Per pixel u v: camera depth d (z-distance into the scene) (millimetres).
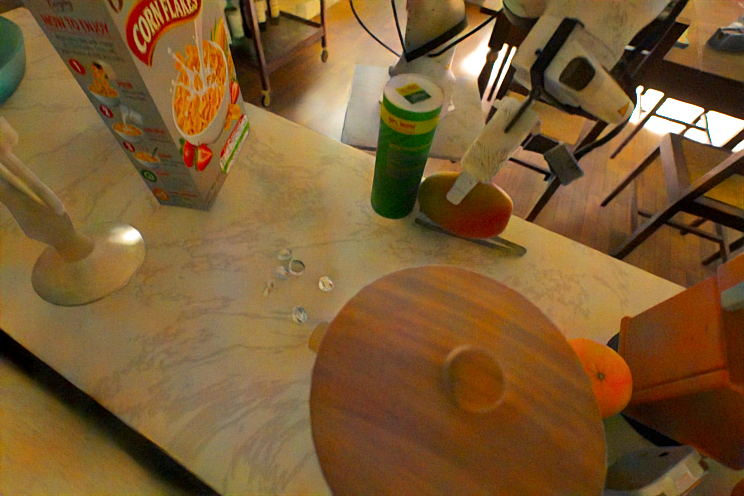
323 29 2171
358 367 195
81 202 455
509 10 407
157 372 342
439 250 454
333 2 2906
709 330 275
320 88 2174
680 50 1126
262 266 420
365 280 420
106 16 263
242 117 523
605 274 452
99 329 362
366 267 431
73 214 443
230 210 466
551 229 1640
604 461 181
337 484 166
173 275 404
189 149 393
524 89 1185
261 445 313
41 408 290
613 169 1933
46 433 251
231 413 326
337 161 538
